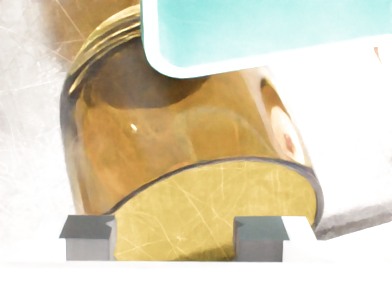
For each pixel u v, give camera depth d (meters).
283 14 0.244
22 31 0.282
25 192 0.348
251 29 0.240
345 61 0.336
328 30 0.241
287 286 0.105
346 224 0.435
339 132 0.372
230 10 0.245
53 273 0.108
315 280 0.107
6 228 0.364
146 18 0.212
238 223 0.159
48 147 0.330
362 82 0.349
